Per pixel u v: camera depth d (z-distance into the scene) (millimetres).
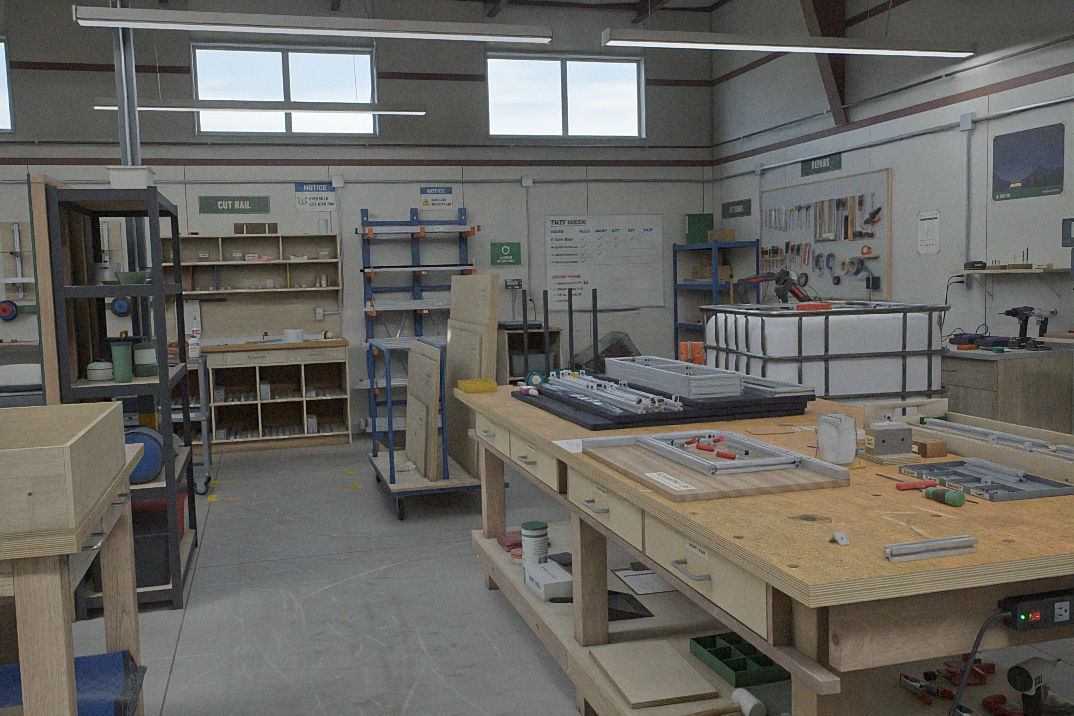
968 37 6235
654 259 9683
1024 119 5811
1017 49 5845
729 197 9473
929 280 6703
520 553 3974
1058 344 4879
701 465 2390
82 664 2972
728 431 2853
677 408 3246
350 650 3746
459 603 4246
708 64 9698
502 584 3962
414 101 8958
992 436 2541
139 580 4269
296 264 8769
